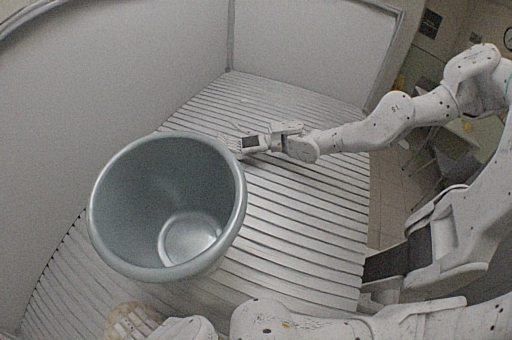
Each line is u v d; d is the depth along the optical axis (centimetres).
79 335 25.2
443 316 14.3
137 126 66.4
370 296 81.1
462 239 23.8
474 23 110.8
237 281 44.6
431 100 32.7
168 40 63.0
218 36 93.3
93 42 35.7
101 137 51.4
